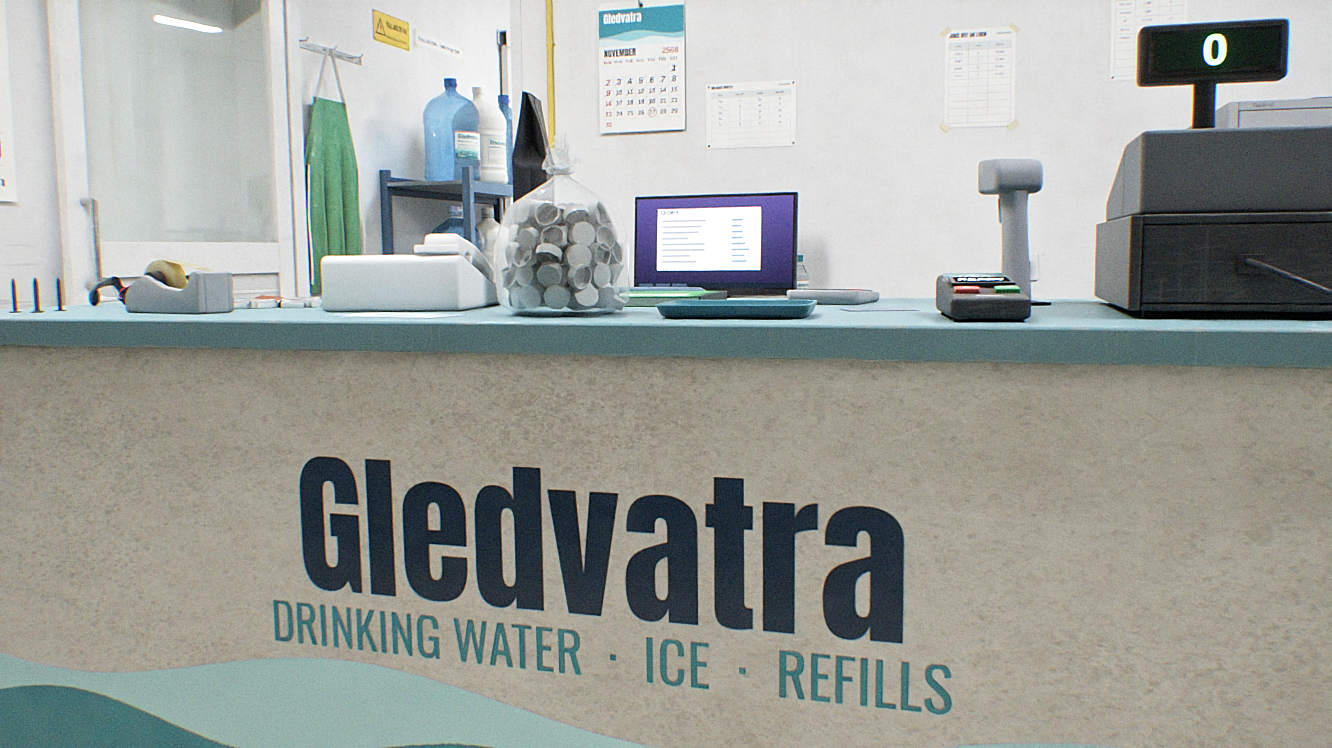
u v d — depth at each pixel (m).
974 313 1.045
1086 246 3.222
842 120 3.394
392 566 1.239
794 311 1.119
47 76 3.210
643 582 1.149
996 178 1.375
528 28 3.669
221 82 3.672
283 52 3.920
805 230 3.464
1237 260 1.038
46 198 3.218
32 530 1.396
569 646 1.183
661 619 1.148
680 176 3.566
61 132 3.105
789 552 1.099
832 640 1.096
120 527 1.352
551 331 1.127
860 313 1.222
